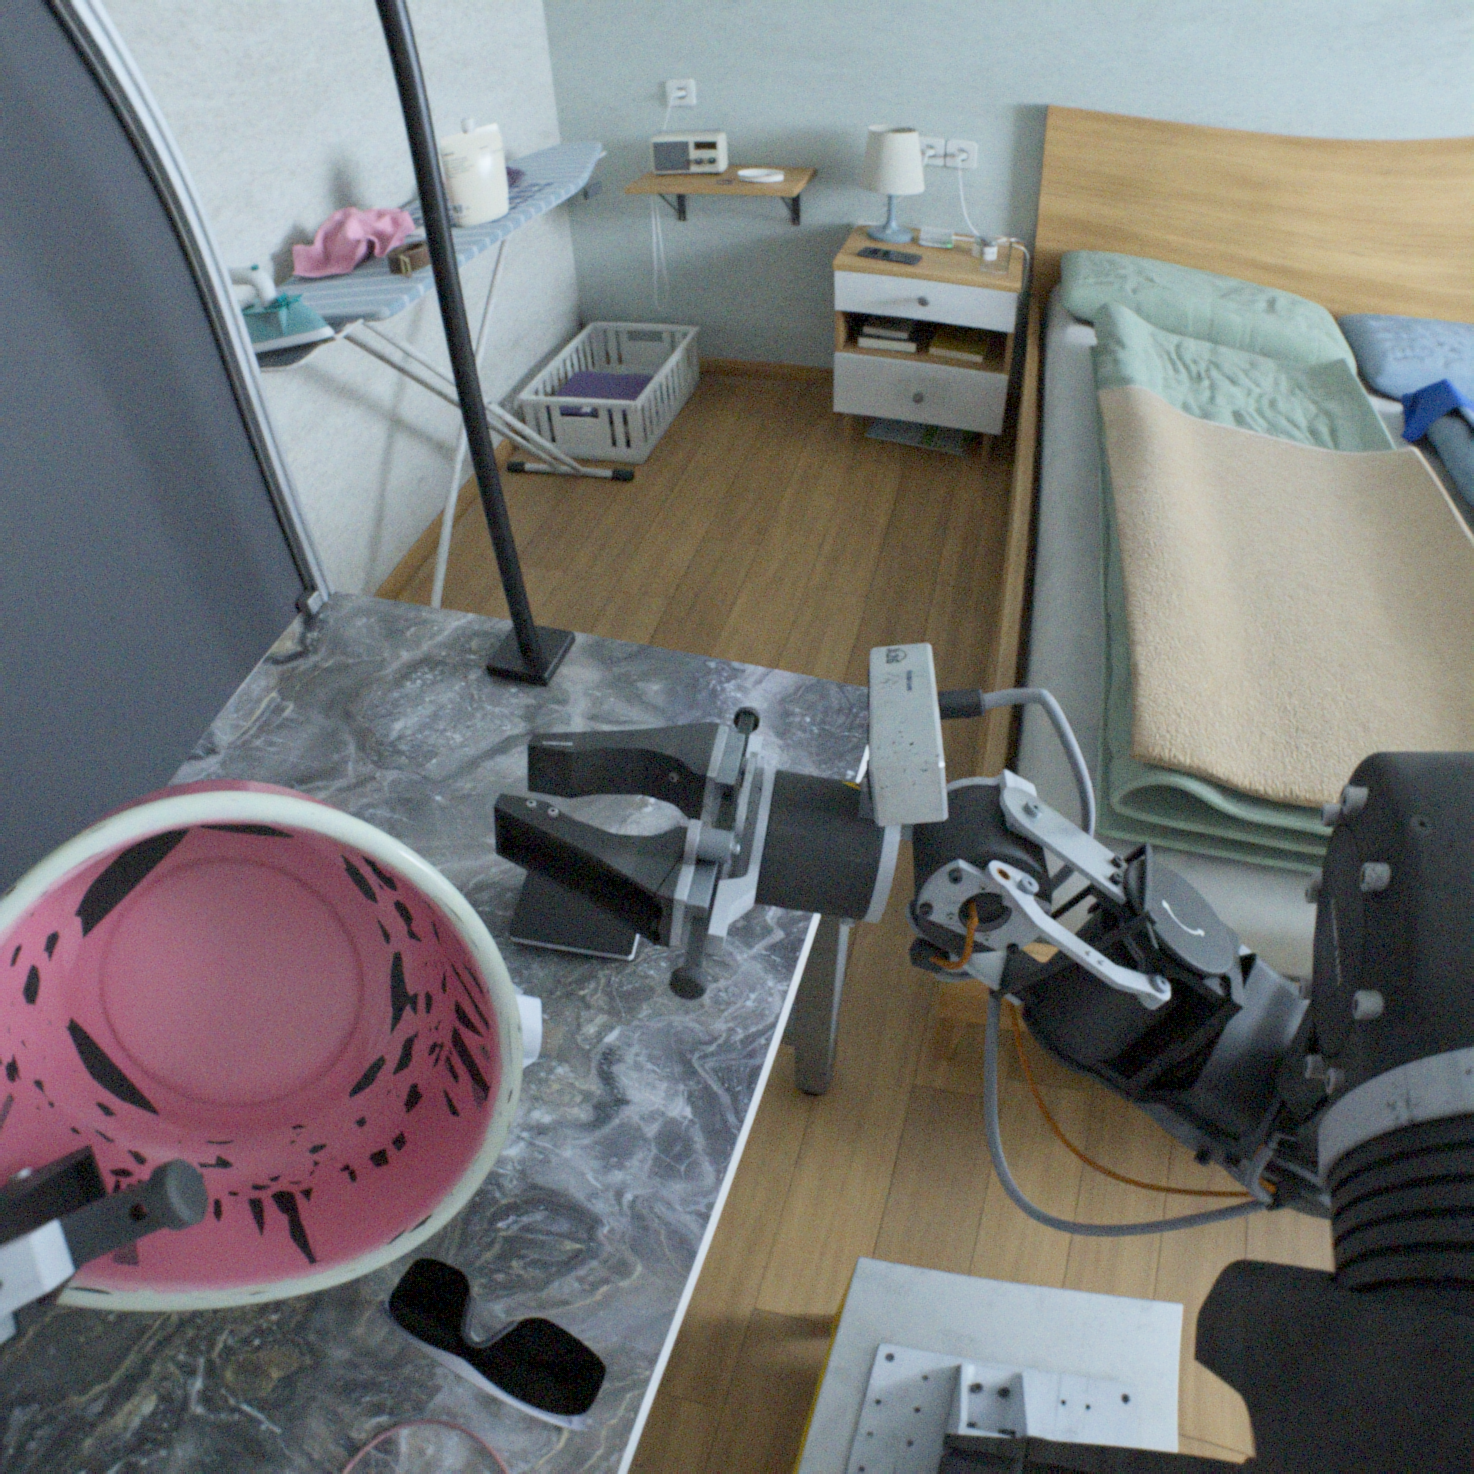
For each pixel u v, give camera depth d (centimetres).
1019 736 133.7
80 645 60.3
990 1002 42.0
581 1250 48.7
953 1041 132.8
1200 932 35.8
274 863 26.3
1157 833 101.6
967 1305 73.1
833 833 36.5
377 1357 43.6
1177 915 36.0
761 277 256.1
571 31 206.5
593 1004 59.8
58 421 53.9
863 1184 125.4
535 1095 55.5
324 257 144.4
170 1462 40.4
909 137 198.1
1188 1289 109.7
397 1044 29.7
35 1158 21.1
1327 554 120.9
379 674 81.1
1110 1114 129.7
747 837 37.5
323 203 152.7
